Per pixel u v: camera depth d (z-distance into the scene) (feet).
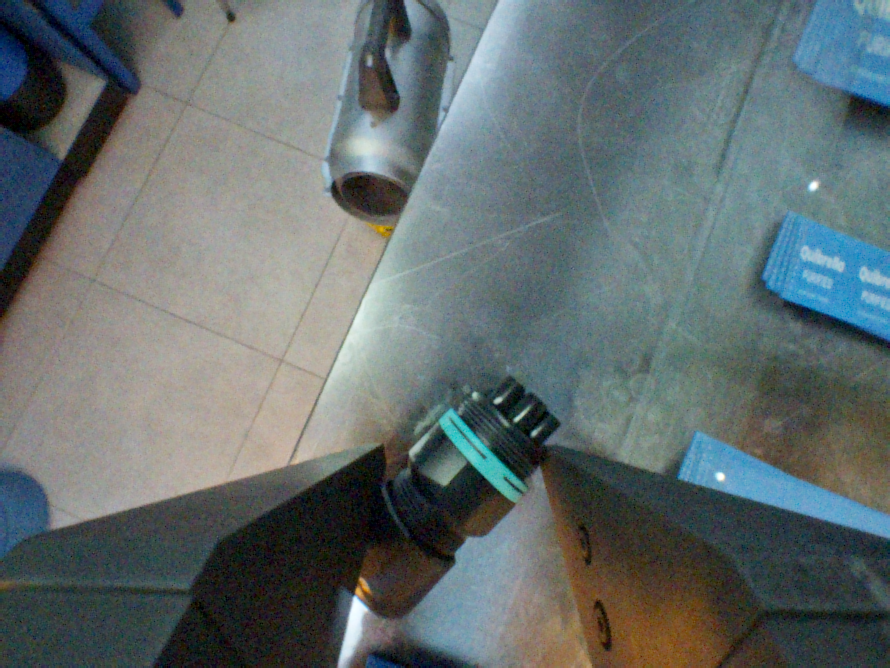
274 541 0.175
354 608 0.446
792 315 0.494
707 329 0.490
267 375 3.212
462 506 0.340
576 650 0.447
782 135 0.519
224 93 3.455
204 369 3.204
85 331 3.212
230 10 3.538
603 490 0.235
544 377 0.478
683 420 0.477
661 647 0.168
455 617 0.448
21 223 2.911
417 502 0.357
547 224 0.499
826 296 0.474
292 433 3.169
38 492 3.075
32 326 3.205
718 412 0.479
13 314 3.211
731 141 0.517
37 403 3.144
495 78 0.518
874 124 0.524
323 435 0.465
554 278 0.491
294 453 0.463
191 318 3.244
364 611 0.446
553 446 0.393
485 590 0.451
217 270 3.291
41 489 3.078
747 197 0.509
